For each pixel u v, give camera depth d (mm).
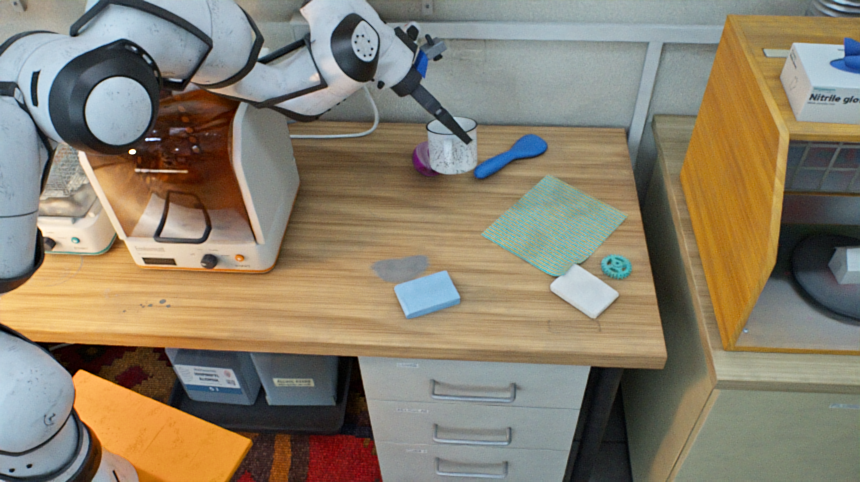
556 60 1374
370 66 992
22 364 687
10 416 664
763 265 896
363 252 1215
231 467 1007
